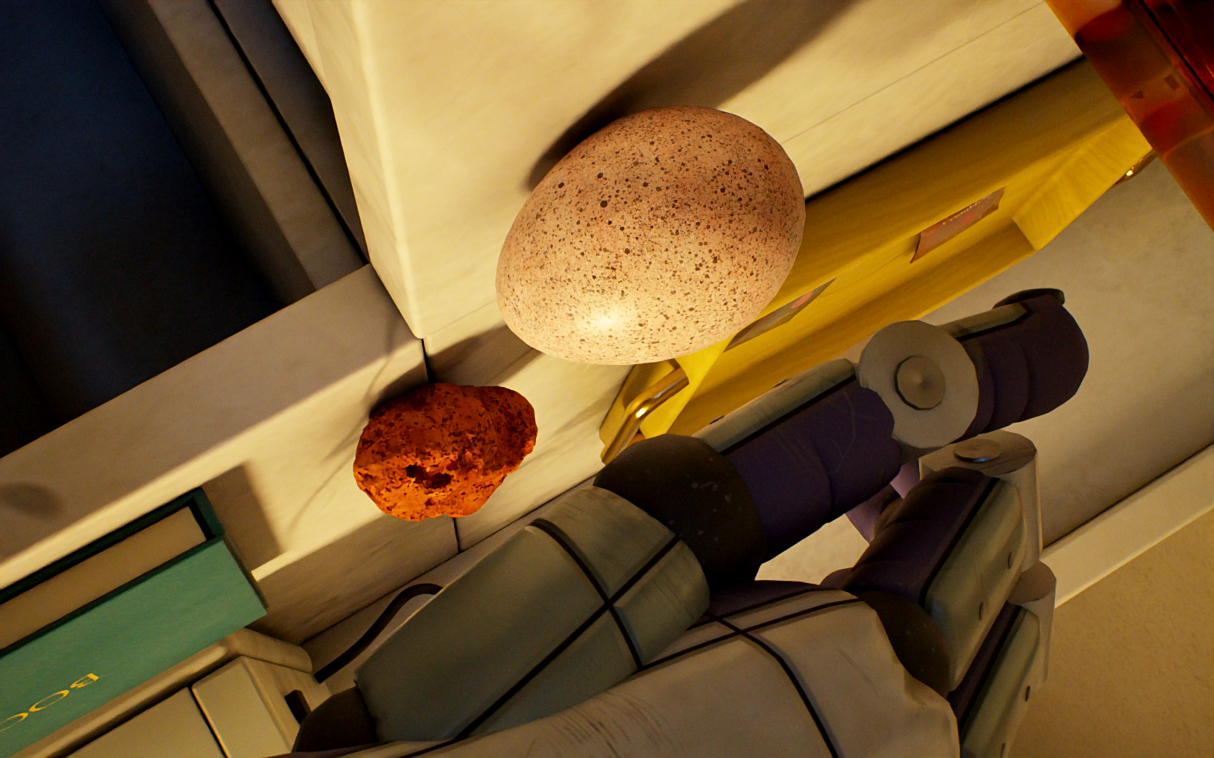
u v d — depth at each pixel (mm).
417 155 313
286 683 656
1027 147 556
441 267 386
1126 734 1559
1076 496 863
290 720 613
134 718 590
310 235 477
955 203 544
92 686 523
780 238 338
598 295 335
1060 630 1575
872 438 178
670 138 333
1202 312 897
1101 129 565
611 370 618
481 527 799
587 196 334
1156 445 873
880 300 766
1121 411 878
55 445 421
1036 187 750
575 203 335
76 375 1047
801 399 178
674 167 329
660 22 321
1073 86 568
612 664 154
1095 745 1653
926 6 412
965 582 175
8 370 955
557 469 766
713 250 329
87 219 1077
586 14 297
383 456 448
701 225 327
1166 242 907
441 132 310
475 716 149
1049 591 208
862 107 468
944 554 177
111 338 1055
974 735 180
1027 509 198
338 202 476
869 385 180
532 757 146
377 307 436
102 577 435
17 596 430
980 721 183
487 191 355
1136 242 906
